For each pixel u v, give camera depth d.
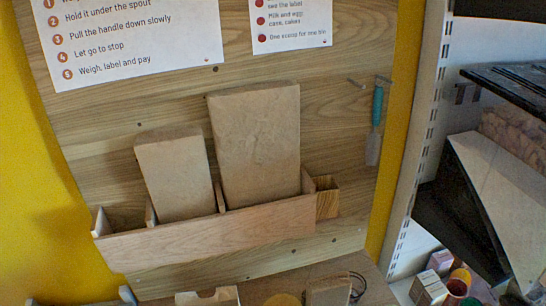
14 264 0.695
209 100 0.565
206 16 0.507
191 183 0.623
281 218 0.680
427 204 0.789
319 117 0.675
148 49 0.510
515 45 0.663
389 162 0.842
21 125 0.532
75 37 0.462
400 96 0.736
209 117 0.609
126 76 0.523
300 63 0.599
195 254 0.672
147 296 0.840
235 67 0.570
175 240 0.636
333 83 0.640
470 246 0.663
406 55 0.679
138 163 0.619
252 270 0.887
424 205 0.808
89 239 0.718
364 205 0.864
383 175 0.862
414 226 0.927
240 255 0.839
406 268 1.057
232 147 0.620
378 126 0.730
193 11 0.497
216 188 0.674
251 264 0.871
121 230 0.695
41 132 0.552
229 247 0.687
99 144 0.574
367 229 0.927
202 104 0.591
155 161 0.577
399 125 0.783
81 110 0.530
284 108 0.605
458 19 0.587
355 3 0.560
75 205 0.659
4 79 0.478
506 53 0.669
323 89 0.641
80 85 0.506
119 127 0.569
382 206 0.933
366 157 0.755
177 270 0.811
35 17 0.423
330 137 0.710
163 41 0.510
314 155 0.725
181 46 0.523
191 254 0.669
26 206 0.623
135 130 0.581
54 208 0.647
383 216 0.960
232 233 0.666
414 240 0.971
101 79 0.512
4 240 0.650
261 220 0.667
